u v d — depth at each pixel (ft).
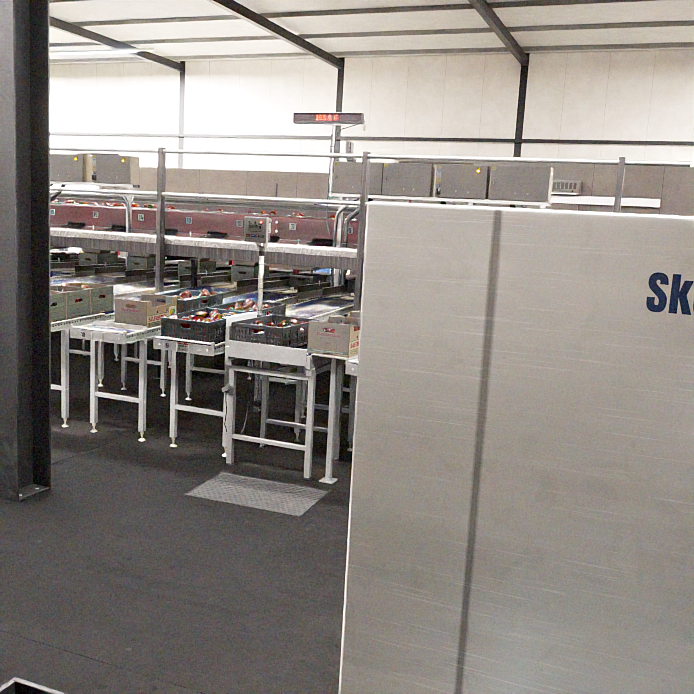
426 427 2.286
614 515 2.118
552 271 2.099
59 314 20.505
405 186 28.703
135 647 10.596
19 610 11.386
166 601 11.890
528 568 2.225
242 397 25.434
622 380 2.067
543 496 2.184
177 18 56.905
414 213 2.219
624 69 59.500
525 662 2.264
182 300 21.439
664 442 2.048
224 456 19.125
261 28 54.610
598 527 2.138
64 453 18.685
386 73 66.331
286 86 69.828
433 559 2.329
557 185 45.074
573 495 2.153
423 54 64.611
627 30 53.467
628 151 60.112
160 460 18.567
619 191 21.194
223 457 19.066
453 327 2.219
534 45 59.298
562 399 2.131
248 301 21.671
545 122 62.088
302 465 18.793
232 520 15.177
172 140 74.824
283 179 52.457
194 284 29.081
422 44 61.047
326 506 16.198
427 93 65.259
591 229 2.049
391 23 55.158
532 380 2.155
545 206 27.112
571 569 2.180
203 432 21.134
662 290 2.002
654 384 2.039
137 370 28.747
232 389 18.149
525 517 2.210
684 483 2.042
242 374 29.093
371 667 2.452
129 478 17.210
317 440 20.985
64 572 12.641
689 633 2.085
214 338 18.357
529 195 27.115
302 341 18.346
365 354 2.328
